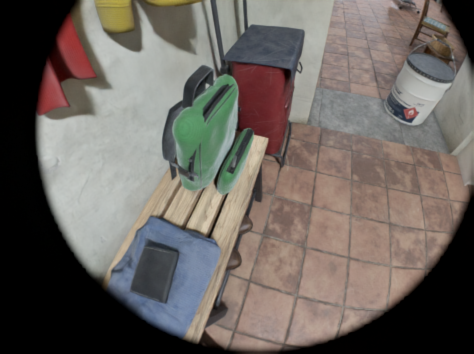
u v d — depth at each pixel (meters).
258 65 0.628
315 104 1.460
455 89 1.149
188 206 0.557
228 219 0.532
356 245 0.827
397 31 2.438
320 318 0.648
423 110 1.182
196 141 0.372
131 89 0.449
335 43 2.140
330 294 0.706
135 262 0.433
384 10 3.064
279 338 0.606
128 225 0.512
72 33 0.238
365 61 1.873
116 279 0.401
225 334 0.618
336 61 1.872
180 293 0.375
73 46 0.250
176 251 0.440
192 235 0.468
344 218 0.912
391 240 0.828
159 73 0.530
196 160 0.415
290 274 0.766
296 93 1.157
